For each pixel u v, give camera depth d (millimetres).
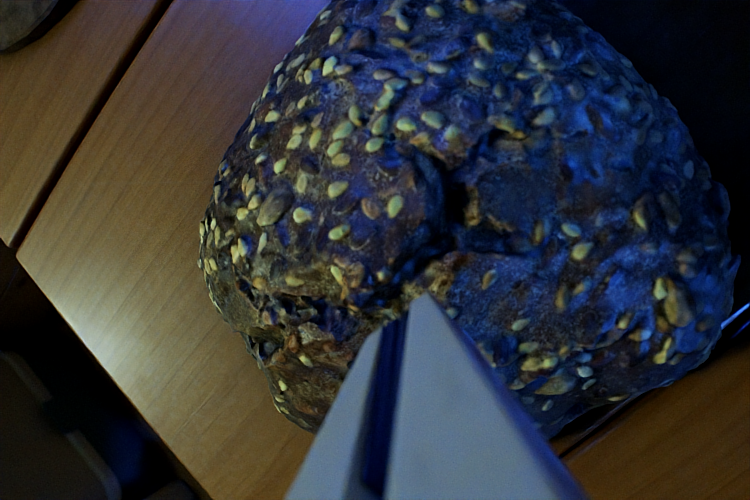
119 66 172
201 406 184
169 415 189
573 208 105
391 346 67
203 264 145
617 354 115
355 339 120
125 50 170
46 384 1103
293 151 117
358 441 51
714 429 132
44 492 958
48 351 1177
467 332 113
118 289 187
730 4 114
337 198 112
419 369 53
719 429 132
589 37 109
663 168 106
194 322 178
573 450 147
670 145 107
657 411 136
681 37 119
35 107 186
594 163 103
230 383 178
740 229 123
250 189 123
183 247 175
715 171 122
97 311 192
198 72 162
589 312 110
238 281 131
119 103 174
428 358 54
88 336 195
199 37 160
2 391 1025
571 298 109
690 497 137
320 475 50
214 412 182
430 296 70
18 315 1104
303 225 116
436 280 108
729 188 122
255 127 127
